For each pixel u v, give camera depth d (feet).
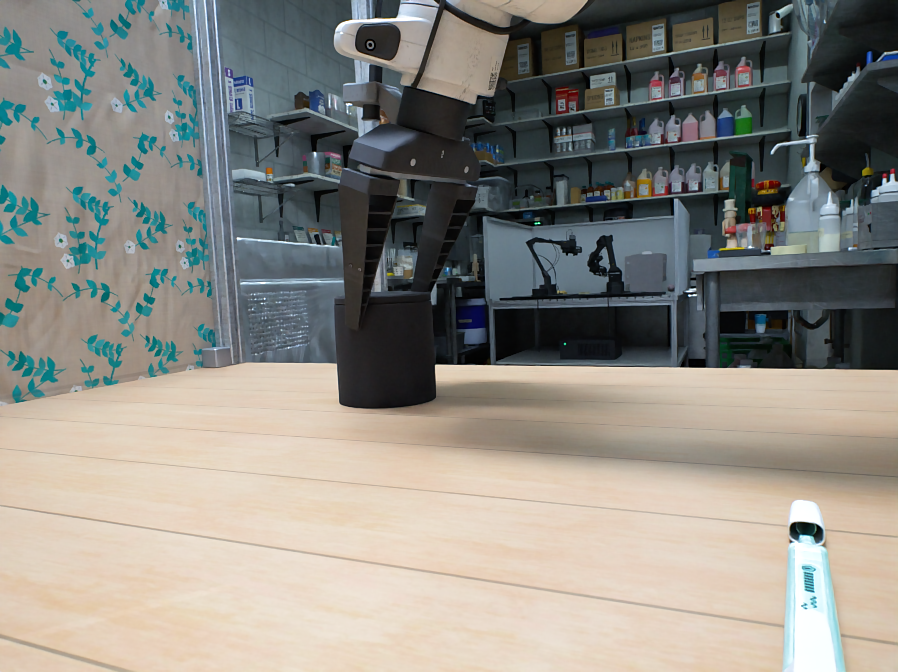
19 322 2.147
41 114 2.219
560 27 20.884
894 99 6.505
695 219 20.534
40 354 2.214
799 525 0.814
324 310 5.170
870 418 1.401
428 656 0.579
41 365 2.217
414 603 0.676
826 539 0.790
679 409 1.580
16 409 2.008
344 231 1.606
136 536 0.900
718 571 0.718
